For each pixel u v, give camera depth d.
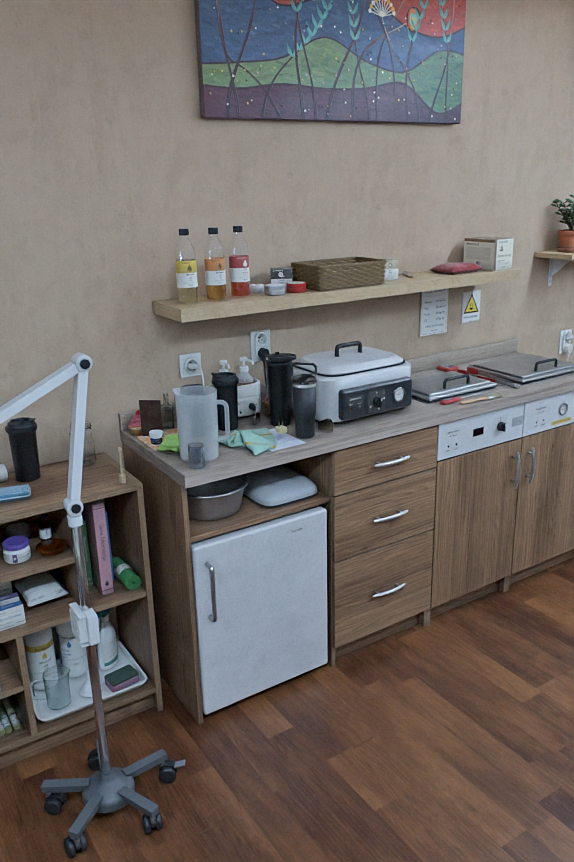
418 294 3.041
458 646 2.744
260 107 2.421
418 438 2.562
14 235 2.148
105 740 1.995
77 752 2.277
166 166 2.337
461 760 2.210
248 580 2.324
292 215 2.627
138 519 2.233
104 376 2.405
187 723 2.387
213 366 2.612
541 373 2.965
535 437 2.911
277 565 2.372
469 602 3.025
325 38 2.483
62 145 2.156
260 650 2.426
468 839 1.947
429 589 2.800
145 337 2.446
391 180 2.820
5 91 2.041
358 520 2.507
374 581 2.627
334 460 2.382
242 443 2.291
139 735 2.340
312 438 2.356
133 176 2.289
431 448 2.609
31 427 2.179
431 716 2.393
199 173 2.402
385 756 2.232
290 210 2.618
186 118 2.332
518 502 2.959
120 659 2.560
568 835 1.952
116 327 2.384
